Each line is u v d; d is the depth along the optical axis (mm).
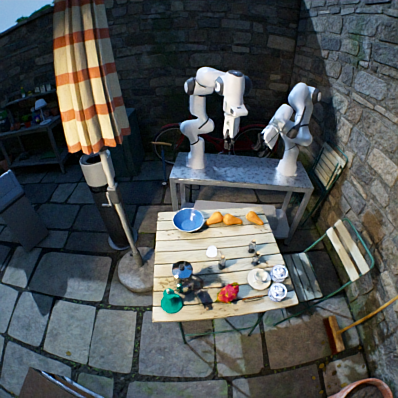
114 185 1156
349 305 1470
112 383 1021
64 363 1053
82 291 1560
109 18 1997
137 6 1935
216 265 1060
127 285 1600
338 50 1500
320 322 1392
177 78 2640
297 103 1178
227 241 1181
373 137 1281
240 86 803
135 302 1543
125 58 2391
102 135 840
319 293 1163
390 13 720
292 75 2570
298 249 1976
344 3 1152
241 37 2280
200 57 2458
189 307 883
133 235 2053
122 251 1922
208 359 1227
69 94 698
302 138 1392
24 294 1416
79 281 1630
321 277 1718
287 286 959
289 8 1973
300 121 1162
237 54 2445
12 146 3048
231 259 1100
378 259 1215
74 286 1584
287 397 964
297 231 2158
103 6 575
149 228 2161
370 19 947
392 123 1064
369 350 1059
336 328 1241
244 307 885
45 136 3023
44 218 2182
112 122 842
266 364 1181
